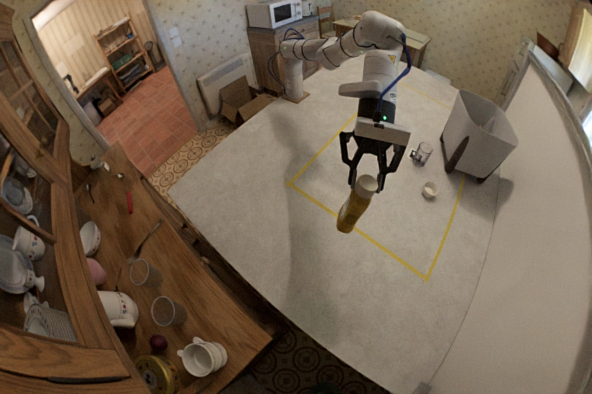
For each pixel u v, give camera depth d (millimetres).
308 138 994
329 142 972
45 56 549
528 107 599
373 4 2038
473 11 1201
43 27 1034
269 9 1515
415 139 954
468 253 656
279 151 968
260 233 782
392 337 562
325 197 833
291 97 1143
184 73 1688
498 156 607
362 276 675
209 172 945
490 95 1779
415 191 812
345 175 876
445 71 2081
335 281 676
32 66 490
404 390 462
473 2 1111
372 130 313
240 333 502
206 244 1500
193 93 1902
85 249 626
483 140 593
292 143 986
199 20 1435
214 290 564
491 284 499
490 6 979
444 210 757
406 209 777
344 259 710
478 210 736
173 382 396
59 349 107
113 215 721
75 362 117
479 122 772
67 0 973
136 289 568
